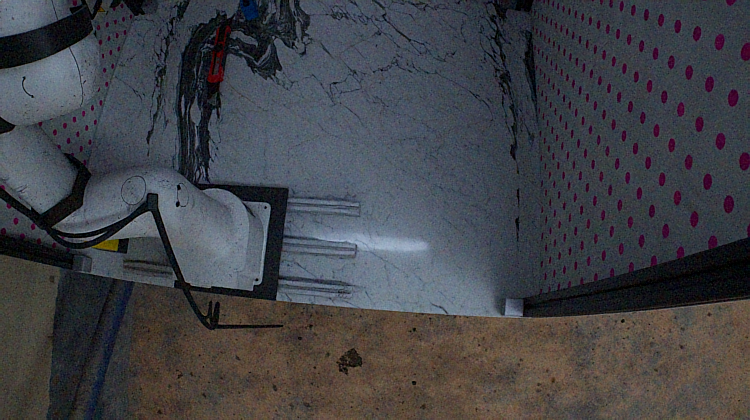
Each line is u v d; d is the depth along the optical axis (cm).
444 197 73.0
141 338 142.3
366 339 139.7
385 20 81.3
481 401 133.5
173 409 136.3
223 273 61.6
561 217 60.4
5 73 25.6
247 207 65.5
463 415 132.8
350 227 72.6
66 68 27.2
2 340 82.7
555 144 64.7
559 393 132.5
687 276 25.0
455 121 75.9
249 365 139.2
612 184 43.5
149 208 42.1
